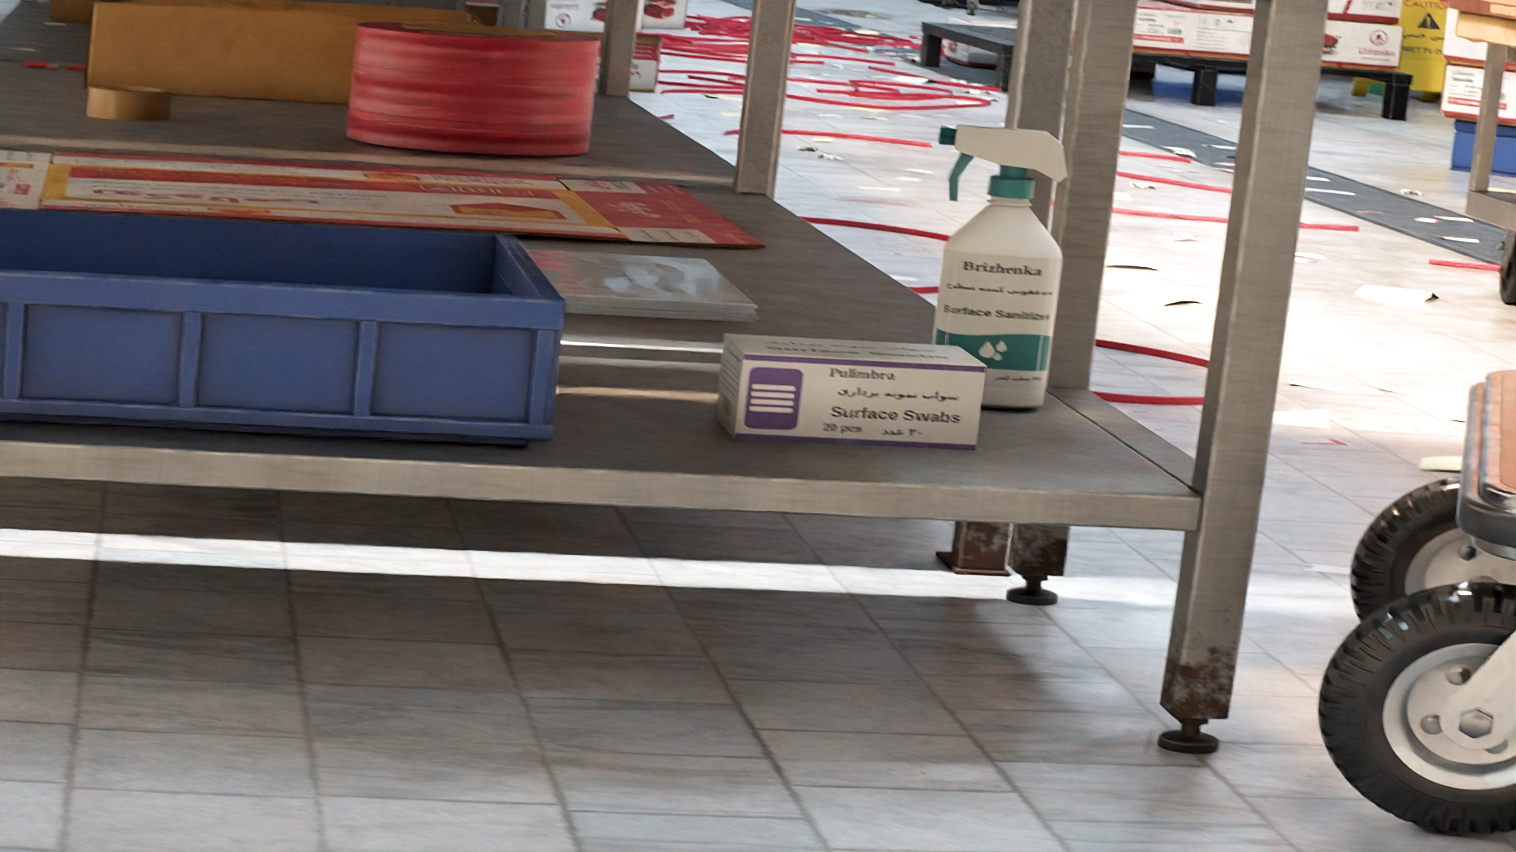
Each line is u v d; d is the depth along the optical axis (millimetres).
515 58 4642
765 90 4375
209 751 2287
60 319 2363
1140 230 6282
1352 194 7454
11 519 2988
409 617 2731
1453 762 2294
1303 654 2832
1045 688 2649
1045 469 2501
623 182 4380
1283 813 2328
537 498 2369
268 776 2238
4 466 2313
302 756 2293
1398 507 2722
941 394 2548
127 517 3036
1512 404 2569
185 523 3030
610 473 2372
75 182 3944
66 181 3948
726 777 2324
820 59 11108
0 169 4029
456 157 4621
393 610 2752
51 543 2902
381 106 4684
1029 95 2974
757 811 2245
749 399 2529
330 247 2753
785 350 2547
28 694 2395
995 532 3058
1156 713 2592
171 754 2271
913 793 2317
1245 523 2442
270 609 2721
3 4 11161
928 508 2409
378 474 2350
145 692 2429
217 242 2740
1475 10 5188
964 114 9016
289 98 5379
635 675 2595
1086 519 2427
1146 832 2259
